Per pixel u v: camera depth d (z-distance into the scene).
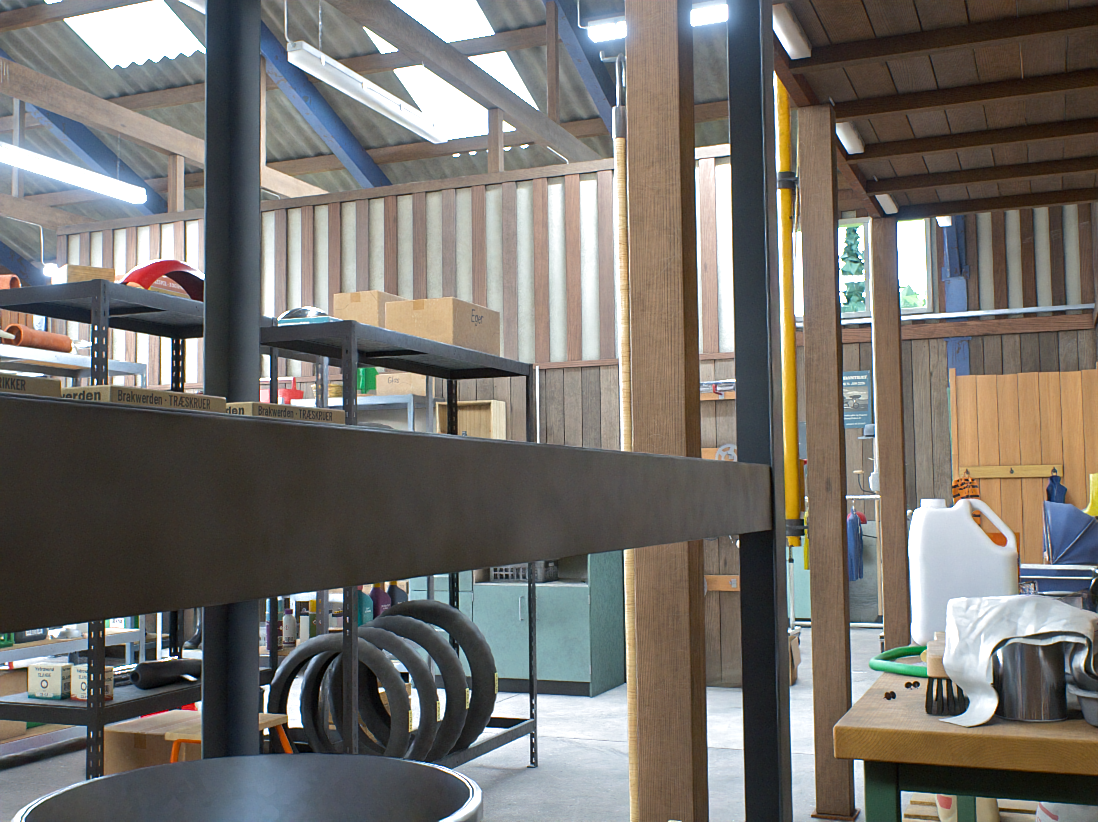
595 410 7.723
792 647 7.397
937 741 1.443
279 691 4.233
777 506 0.852
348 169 11.497
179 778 0.893
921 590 2.221
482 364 4.879
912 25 3.918
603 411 7.702
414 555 0.373
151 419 0.266
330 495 0.331
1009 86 4.447
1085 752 1.382
